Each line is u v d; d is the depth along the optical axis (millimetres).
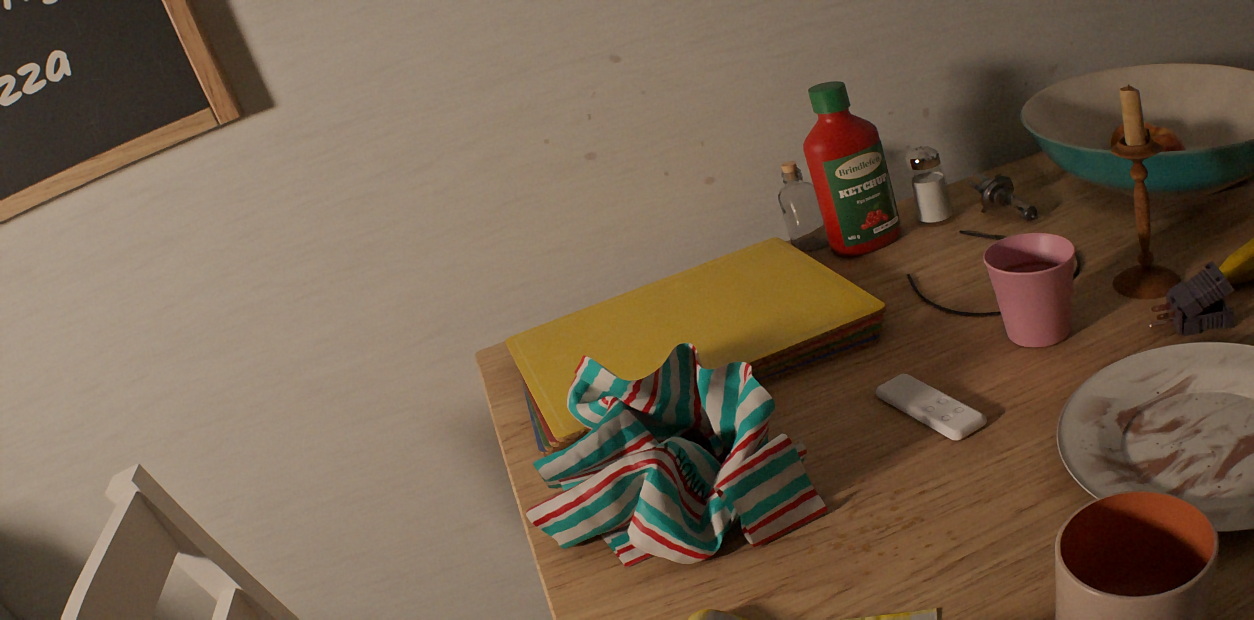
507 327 996
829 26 935
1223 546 456
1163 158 740
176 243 868
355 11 818
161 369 918
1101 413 577
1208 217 783
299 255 906
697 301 873
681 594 567
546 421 756
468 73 871
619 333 859
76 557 985
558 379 813
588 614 572
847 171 867
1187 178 752
